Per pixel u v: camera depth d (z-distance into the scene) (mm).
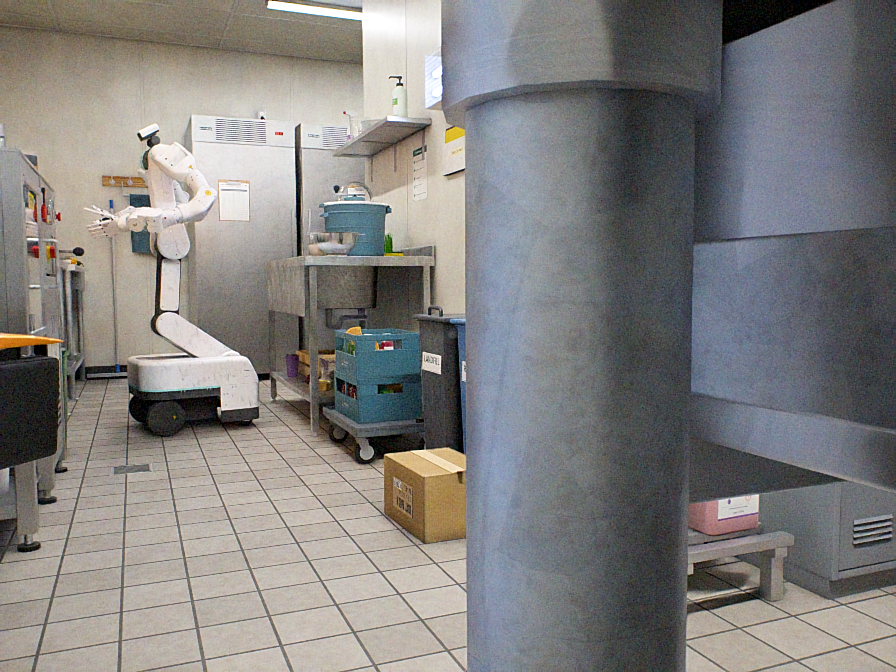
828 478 209
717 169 174
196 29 6002
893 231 128
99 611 1812
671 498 126
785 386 150
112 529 2416
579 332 118
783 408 151
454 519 2302
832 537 1835
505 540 126
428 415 3052
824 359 141
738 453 196
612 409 119
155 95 6305
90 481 3004
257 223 5898
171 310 4026
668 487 125
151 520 2505
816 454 151
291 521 2487
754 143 163
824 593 1864
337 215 4143
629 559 122
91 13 5634
